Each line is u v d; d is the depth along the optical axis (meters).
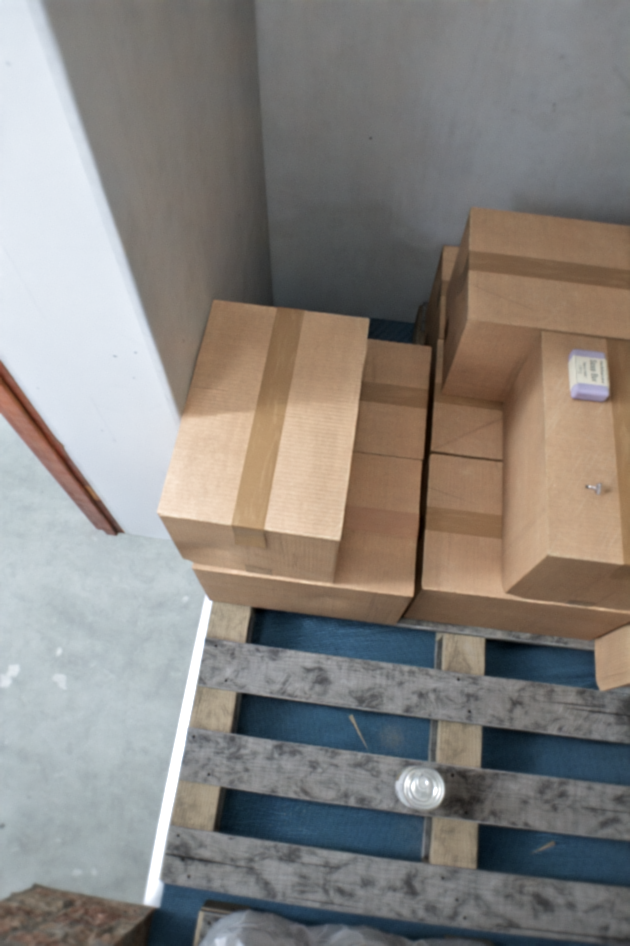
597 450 0.998
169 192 0.806
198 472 0.975
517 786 1.236
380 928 1.243
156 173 0.749
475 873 1.172
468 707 1.299
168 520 0.968
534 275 1.146
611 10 1.047
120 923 1.100
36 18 0.463
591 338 1.089
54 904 1.163
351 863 1.178
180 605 1.521
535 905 1.149
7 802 1.336
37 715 1.412
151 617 1.508
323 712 1.418
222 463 0.982
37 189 0.619
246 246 1.363
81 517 1.612
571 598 1.107
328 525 0.941
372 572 1.165
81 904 1.187
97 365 0.900
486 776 1.244
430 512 1.215
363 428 1.288
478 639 1.374
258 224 1.471
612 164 1.314
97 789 1.351
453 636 1.377
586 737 1.277
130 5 0.604
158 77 0.708
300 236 1.626
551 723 1.286
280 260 1.714
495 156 1.341
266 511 0.950
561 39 1.104
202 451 0.990
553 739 1.397
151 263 0.776
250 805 1.337
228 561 1.133
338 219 1.559
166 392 0.943
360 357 1.065
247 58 1.130
